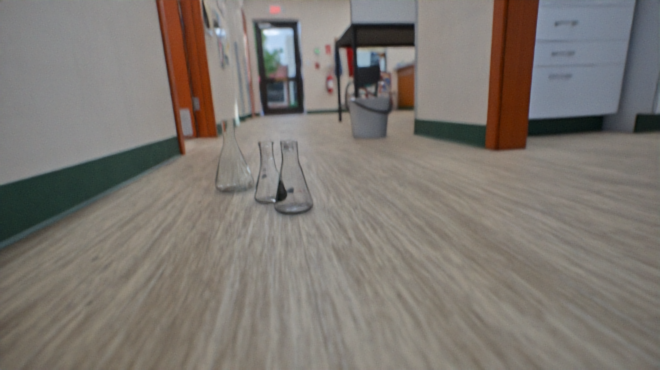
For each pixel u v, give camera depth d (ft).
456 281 1.381
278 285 1.413
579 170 3.276
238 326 1.156
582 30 5.686
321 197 2.730
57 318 1.247
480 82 4.960
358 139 6.953
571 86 5.893
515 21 4.306
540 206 2.265
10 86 2.171
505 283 1.348
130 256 1.760
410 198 2.591
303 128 11.027
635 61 5.921
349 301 1.276
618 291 1.258
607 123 6.505
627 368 0.908
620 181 2.804
